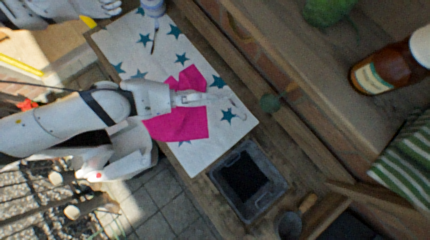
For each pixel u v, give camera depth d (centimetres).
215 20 55.1
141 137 113.3
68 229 127.8
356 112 17.0
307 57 18.4
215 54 62.7
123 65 61.3
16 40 163.5
